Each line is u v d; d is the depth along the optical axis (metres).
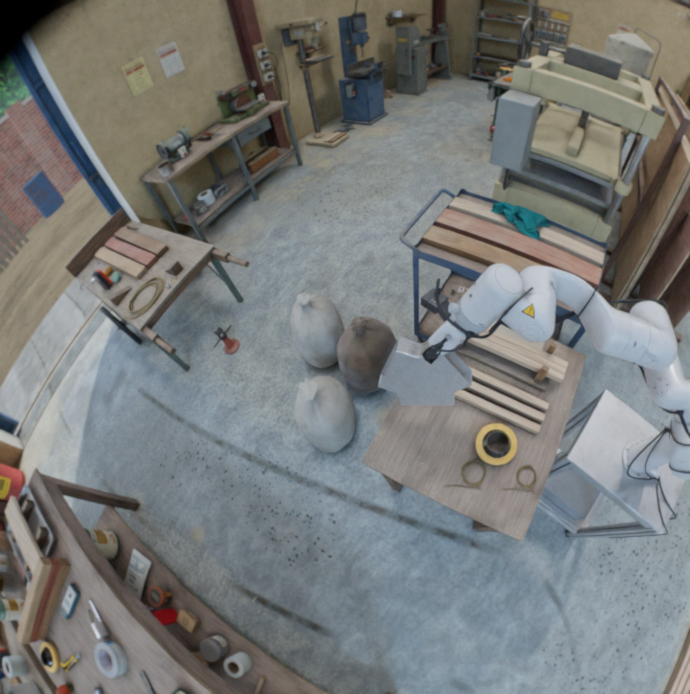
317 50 2.528
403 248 2.415
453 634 1.365
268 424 1.836
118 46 1.042
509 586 1.459
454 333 0.614
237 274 2.363
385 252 2.399
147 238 1.757
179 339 2.115
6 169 2.453
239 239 2.556
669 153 1.235
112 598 0.736
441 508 1.639
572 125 1.614
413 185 2.806
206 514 1.606
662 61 2.837
